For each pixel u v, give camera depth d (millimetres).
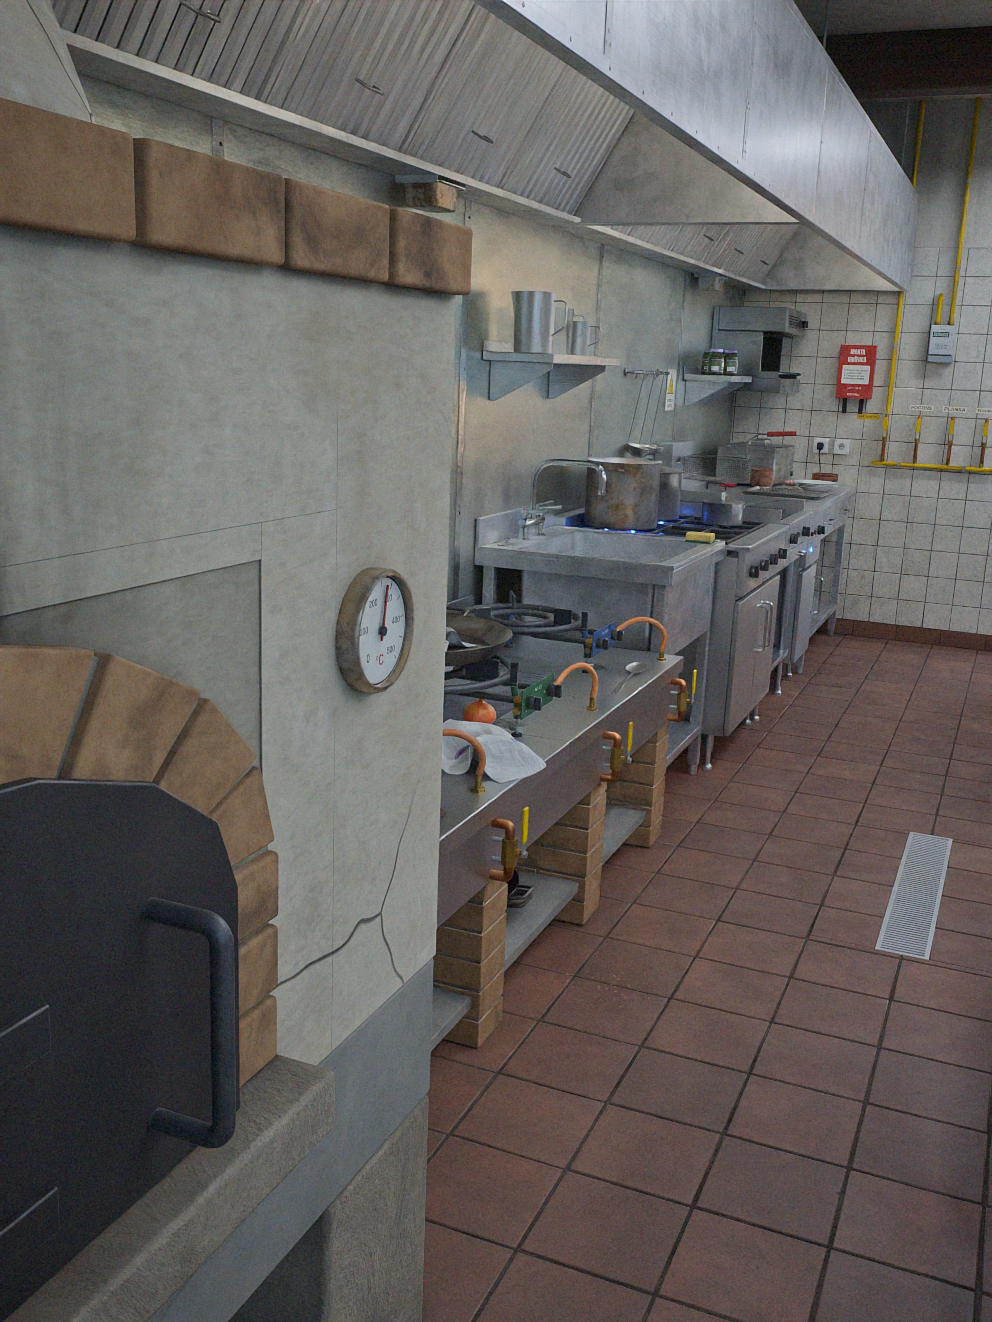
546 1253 2186
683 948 3364
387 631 1005
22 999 644
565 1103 2634
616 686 3575
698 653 4705
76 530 676
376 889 1074
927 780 4870
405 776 1098
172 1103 782
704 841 4138
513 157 3751
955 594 7274
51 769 661
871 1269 2181
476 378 4097
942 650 7244
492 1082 2704
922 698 6137
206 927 712
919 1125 2608
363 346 933
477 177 3649
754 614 4971
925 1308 2095
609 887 3740
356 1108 1094
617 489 4840
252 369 807
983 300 6902
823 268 7169
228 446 793
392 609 1008
